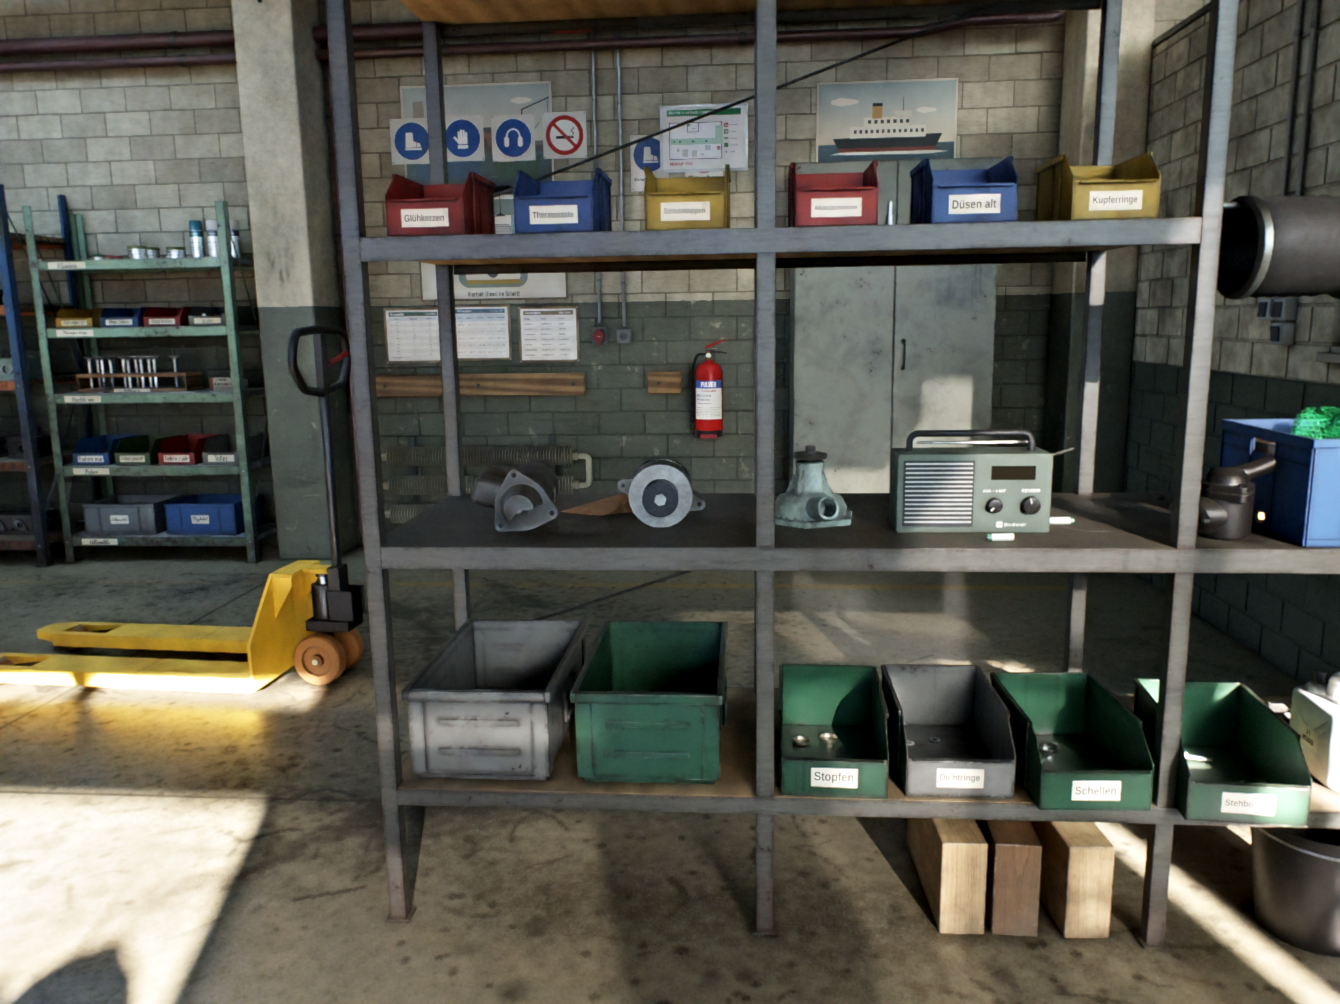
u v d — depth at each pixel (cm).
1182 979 189.2
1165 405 445.0
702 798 200.8
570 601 449.3
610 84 513.5
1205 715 217.9
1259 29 362.9
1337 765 196.7
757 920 205.0
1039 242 176.7
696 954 199.0
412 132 525.5
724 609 433.2
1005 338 519.8
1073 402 488.8
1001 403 525.9
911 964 194.8
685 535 202.6
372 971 195.4
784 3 223.7
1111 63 222.6
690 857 234.7
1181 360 429.0
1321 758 200.4
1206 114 172.4
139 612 443.1
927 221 185.2
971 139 504.0
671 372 533.9
